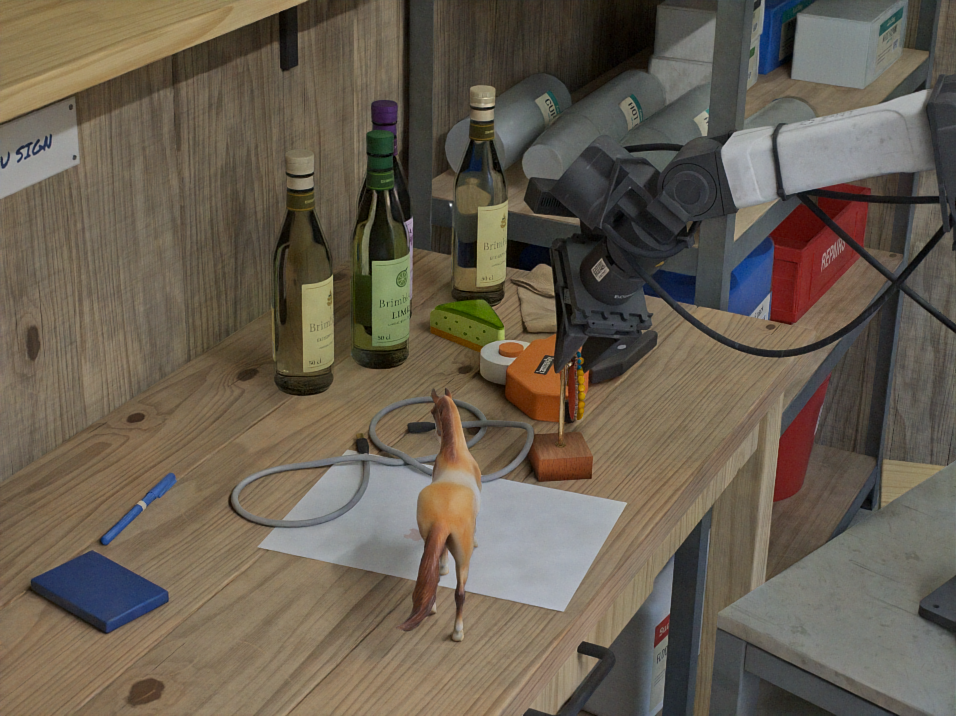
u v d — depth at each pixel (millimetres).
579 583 1656
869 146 1529
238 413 1953
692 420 1962
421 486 1814
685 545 2489
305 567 1672
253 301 2202
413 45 2393
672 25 2803
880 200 1605
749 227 2392
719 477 2062
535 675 1537
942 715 1486
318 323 1962
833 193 1610
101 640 1557
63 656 1535
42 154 1782
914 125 1501
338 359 2083
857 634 1591
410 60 2403
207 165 2051
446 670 1528
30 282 1809
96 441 1888
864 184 3402
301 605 1614
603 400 2007
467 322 2106
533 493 1806
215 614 1598
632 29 3160
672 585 2523
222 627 1580
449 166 2615
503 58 2706
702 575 2522
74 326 1889
